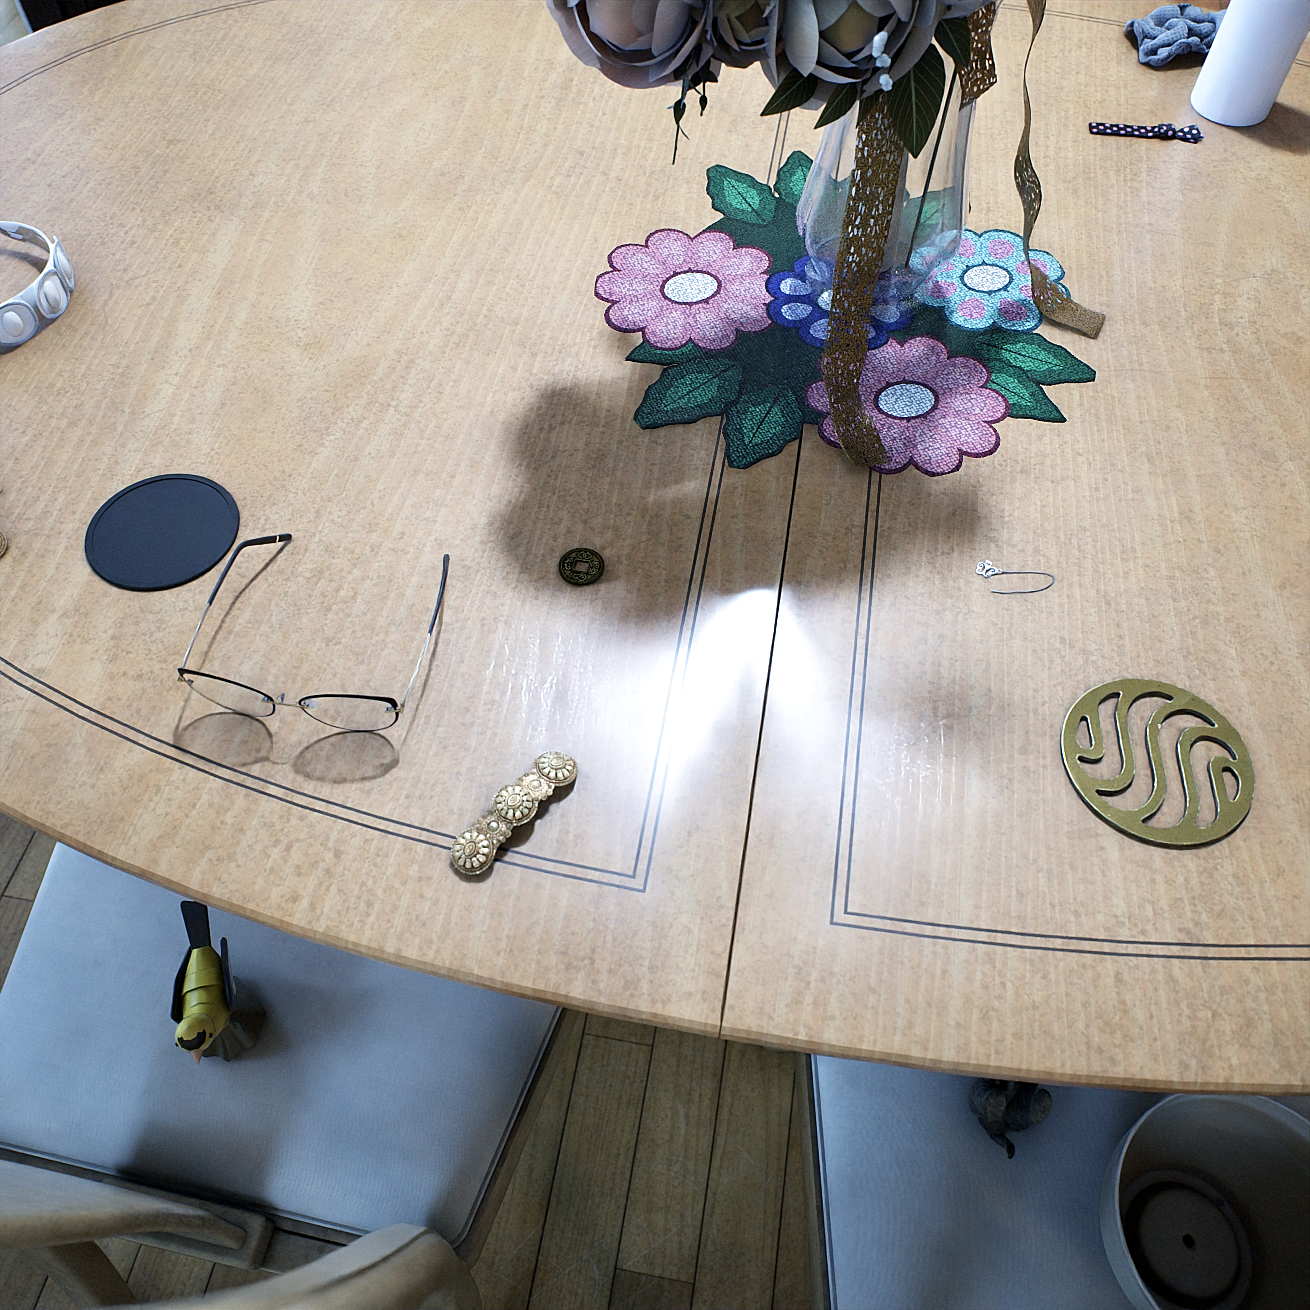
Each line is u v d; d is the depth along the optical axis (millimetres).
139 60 1071
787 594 724
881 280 896
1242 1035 571
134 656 693
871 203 709
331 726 667
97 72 1059
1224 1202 775
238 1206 808
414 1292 428
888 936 598
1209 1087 560
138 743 659
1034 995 582
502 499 767
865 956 592
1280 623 715
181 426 803
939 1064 565
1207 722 674
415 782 647
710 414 811
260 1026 835
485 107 1032
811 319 869
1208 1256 746
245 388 825
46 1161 823
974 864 622
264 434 799
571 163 985
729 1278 1175
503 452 792
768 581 730
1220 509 768
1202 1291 735
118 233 924
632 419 811
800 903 608
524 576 731
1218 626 713
